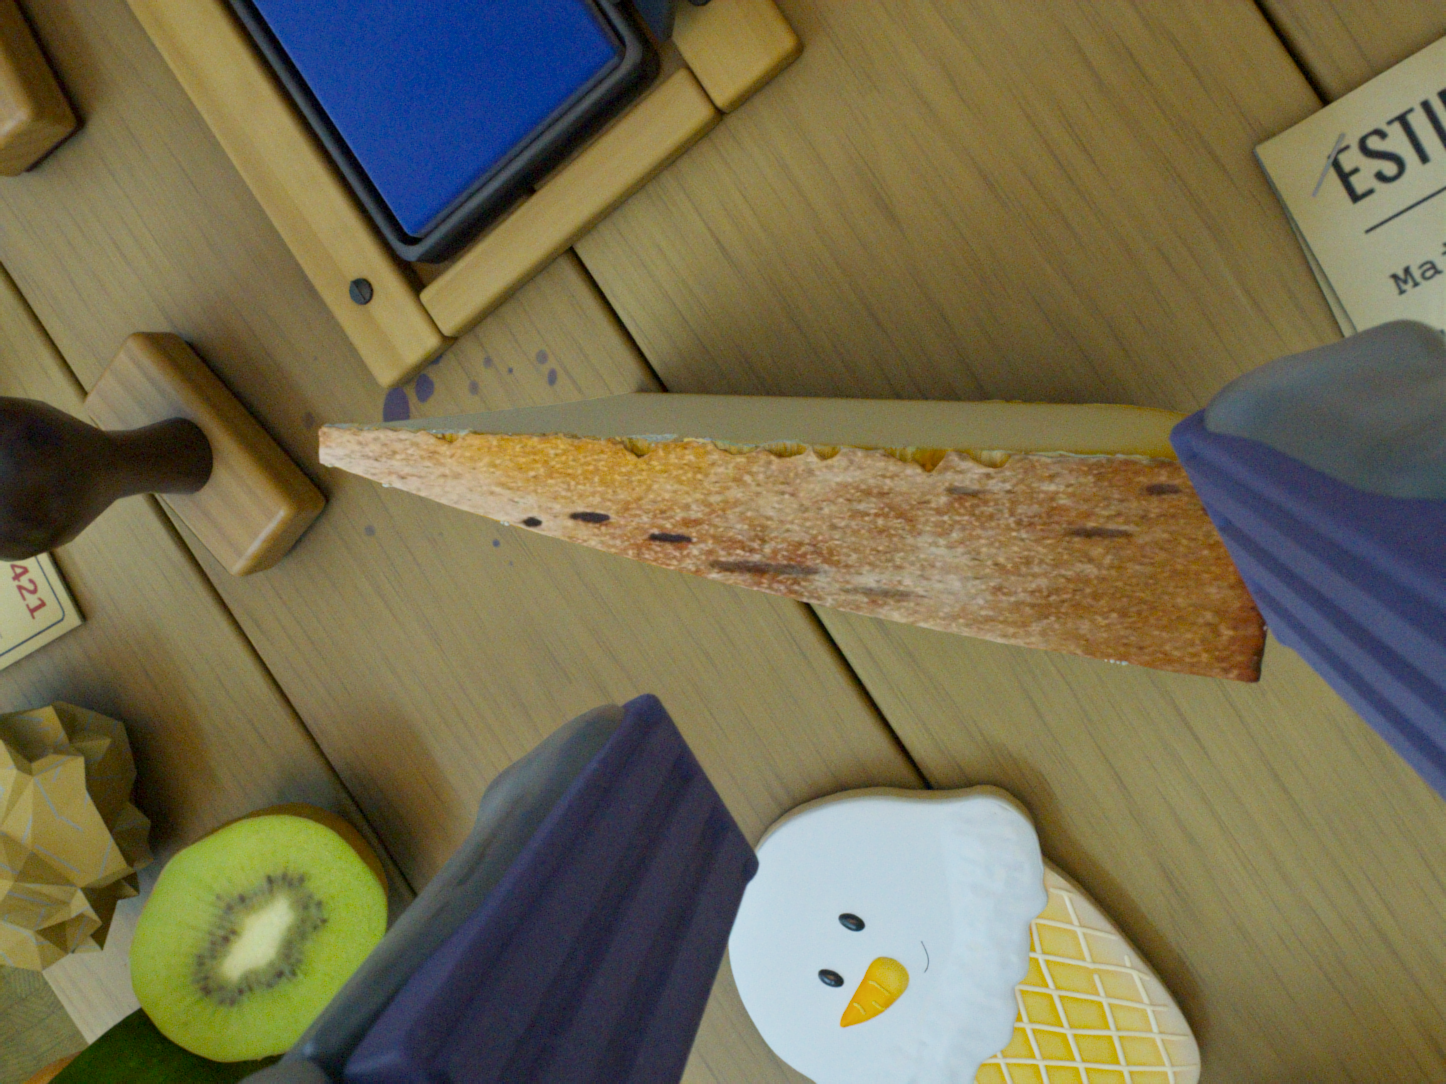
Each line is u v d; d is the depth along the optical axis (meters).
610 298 0.225
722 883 0.068
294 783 0.271
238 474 0.238
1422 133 0.178
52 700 0.290
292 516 0.239
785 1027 0.233
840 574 0.106
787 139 0.209
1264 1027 0.213
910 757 0.228
